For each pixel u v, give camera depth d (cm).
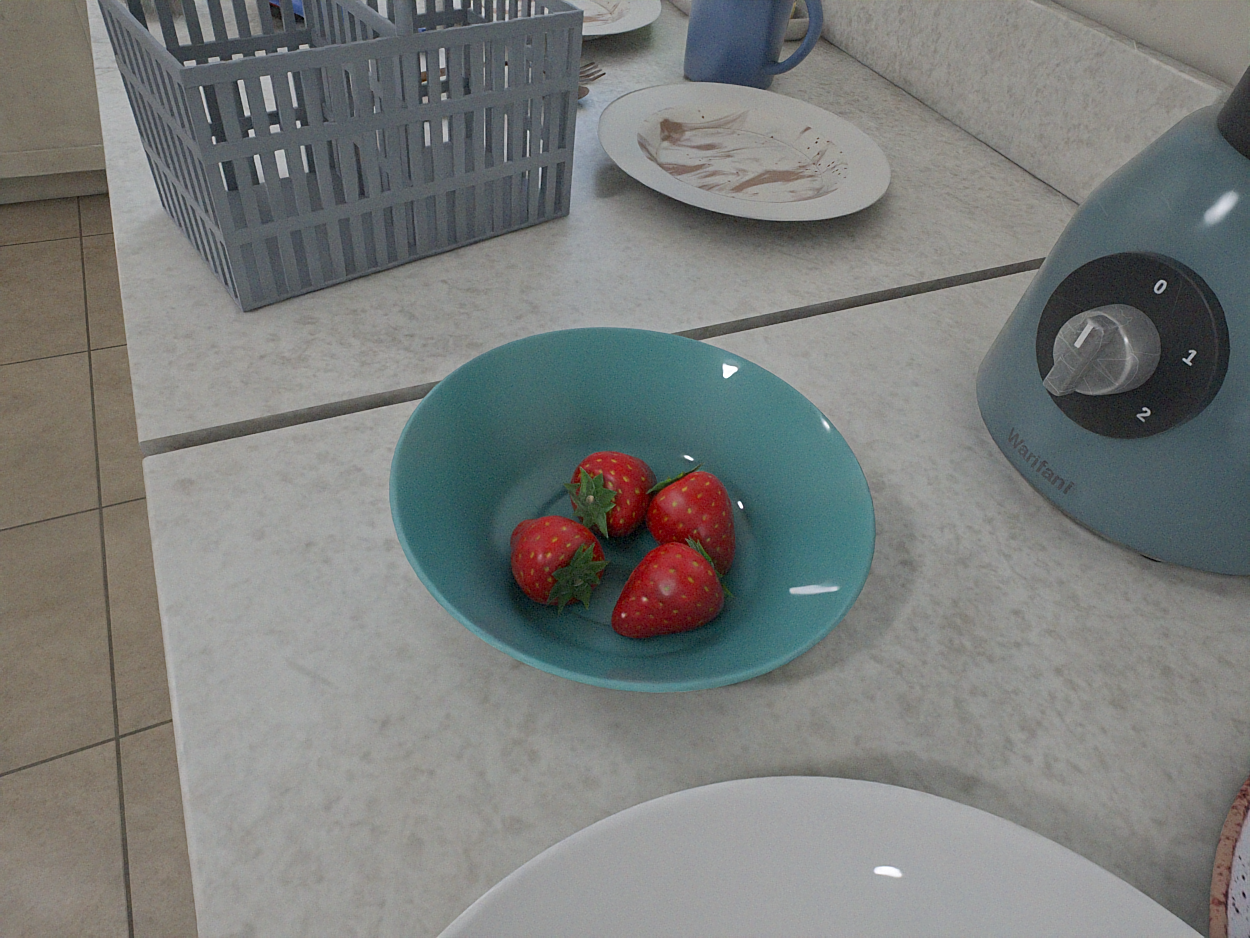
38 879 103.0
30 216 200.8
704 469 34.5
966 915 21.9
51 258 190.2
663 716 28.1
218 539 31.1
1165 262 29.5
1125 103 54.7
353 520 32.4
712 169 55.7
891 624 31.8
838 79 71.6
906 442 39.4
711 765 27.1
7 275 184.2
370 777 25.6
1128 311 30.4
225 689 27.0
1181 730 30.0
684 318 44.4
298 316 40.8
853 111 67.0
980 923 21.8
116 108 53.5
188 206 40.6
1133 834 27.1
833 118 60.3
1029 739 29.1
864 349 44.2
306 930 22.5
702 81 66.1
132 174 48.2
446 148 53.9
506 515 31.9
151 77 36.1
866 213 55.0
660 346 34.7
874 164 55.8
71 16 177.9
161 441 34.5
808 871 22.3
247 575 30.1
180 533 31.1
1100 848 26.6
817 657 30.4
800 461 32.2
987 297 49.3
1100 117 56.4
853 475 30.3
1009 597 33.4
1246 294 28.3
